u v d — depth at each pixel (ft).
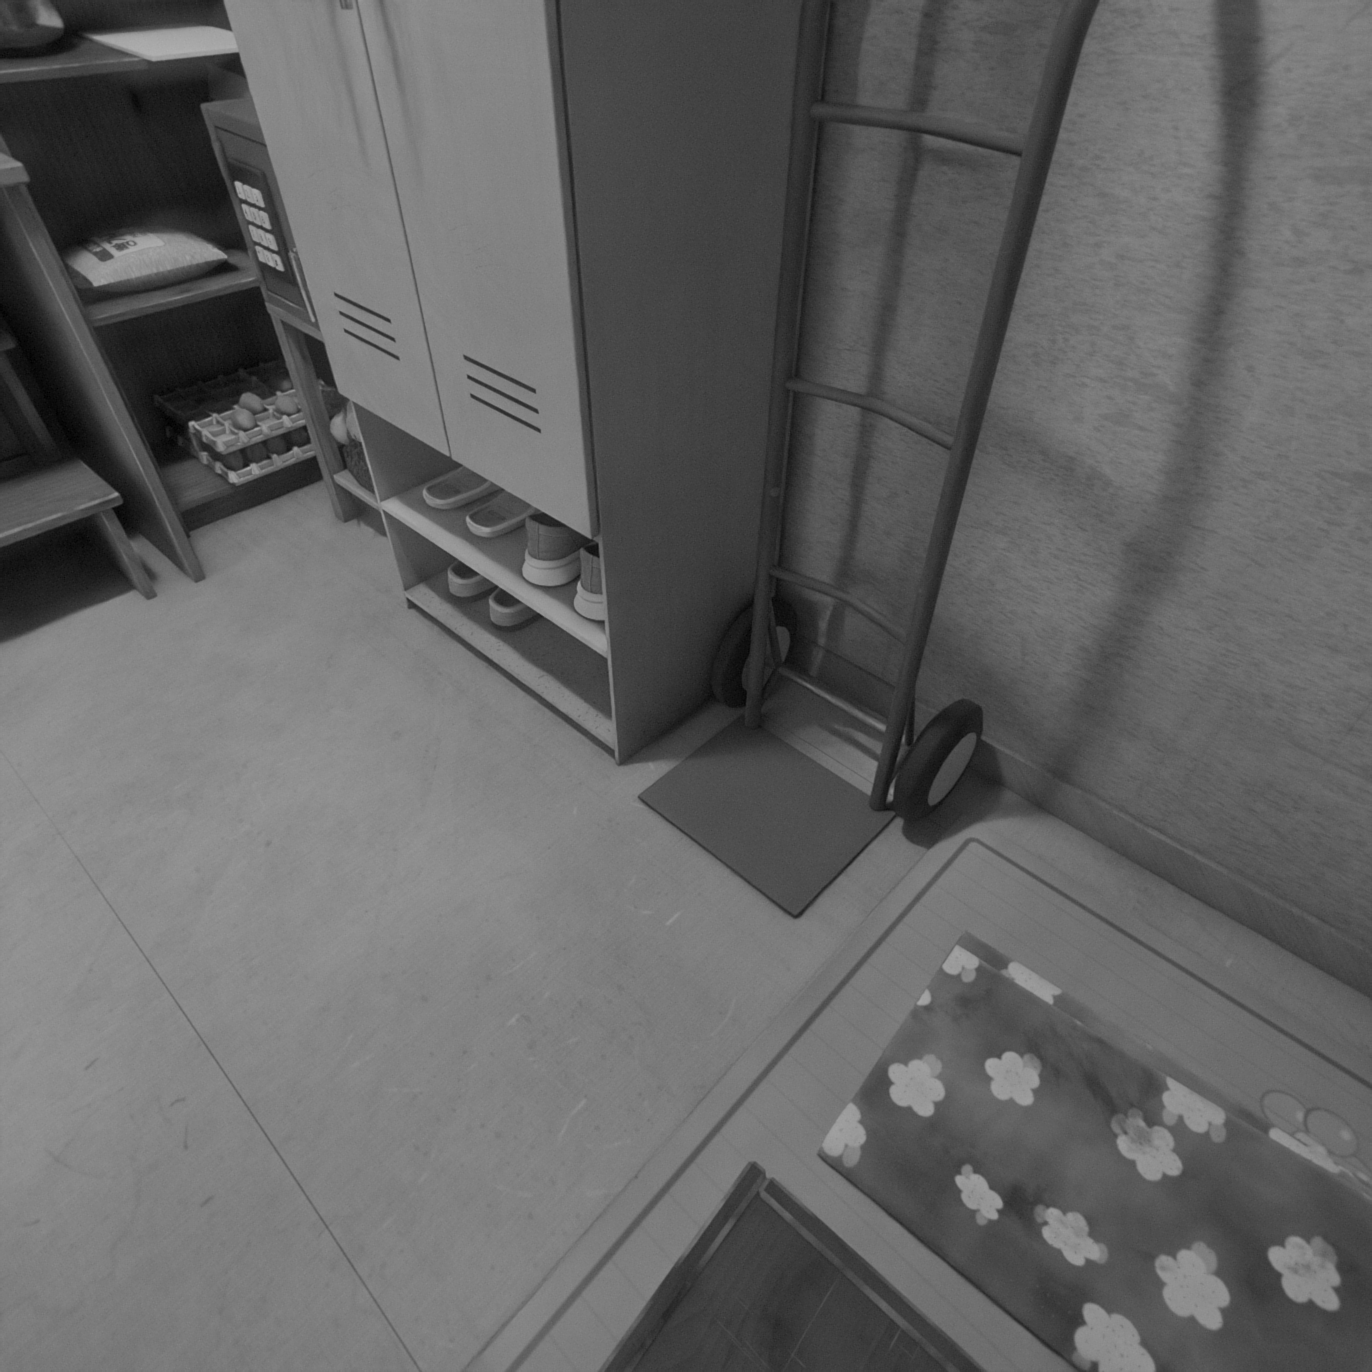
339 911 4.058
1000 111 3.078
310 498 6.648
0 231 4.731
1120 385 3.240
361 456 5.903
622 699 4.406
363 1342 2.911
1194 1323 2.890
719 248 3.414
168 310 6.389
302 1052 3.589
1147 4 2.681
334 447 6.067
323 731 4.887
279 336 5.549
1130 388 3.222
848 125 3.466
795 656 5.223
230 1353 2.898
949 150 3.252
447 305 3.552
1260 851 3.797
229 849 4.314
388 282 3.774
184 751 4.783
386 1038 3.626
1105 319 3.167
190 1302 2.997
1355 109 2.490
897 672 4.748
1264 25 2.533
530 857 4.268
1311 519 3.039
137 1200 3.216
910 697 3.907
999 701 4.361
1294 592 3.189
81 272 5.435
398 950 3.912
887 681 4.836
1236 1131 3.307
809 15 2.749
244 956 3.899
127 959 3.896
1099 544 3.596
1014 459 3.666
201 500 6.200
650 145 2.958
